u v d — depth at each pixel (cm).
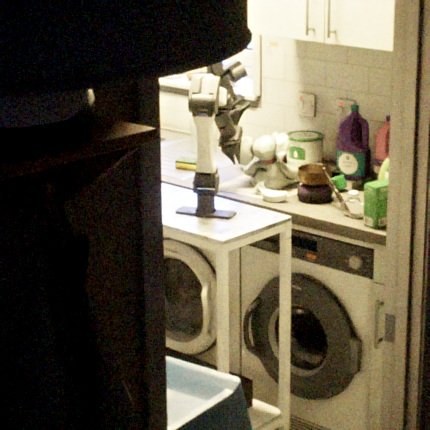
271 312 423.9
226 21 52.5
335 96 456.8
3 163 154.2
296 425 434.3
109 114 192.3
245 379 416.3
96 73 46.8
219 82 387.3
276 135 422.6
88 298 178.7
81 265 175.9
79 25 45.9
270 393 439.3
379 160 430.4
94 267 196.3
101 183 193.9
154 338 208.4
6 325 184.4
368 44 402.2
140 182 199.0
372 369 400.1
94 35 46.4
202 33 50.6
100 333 179.7
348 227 388.3
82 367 176.2
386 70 438.4
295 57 465.7
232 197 420.5
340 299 406.6
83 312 178.5
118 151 174.9
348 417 416.1
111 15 46.6
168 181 441.1
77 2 45.7
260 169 428.2
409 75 265.1
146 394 210.3
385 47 397.9
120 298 202.3
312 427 429.0
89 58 46.5
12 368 177.2
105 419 181.7
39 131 157.7
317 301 407.7
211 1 50.9
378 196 381.5
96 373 180.0
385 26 396.0
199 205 395.1
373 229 384.3
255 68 479.6
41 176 173.8
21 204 179.5
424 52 262.5
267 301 423.4
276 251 421.1
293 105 471.7
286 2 421.7
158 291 207.6
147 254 202.9
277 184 425.8
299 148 447.7
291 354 435.7
